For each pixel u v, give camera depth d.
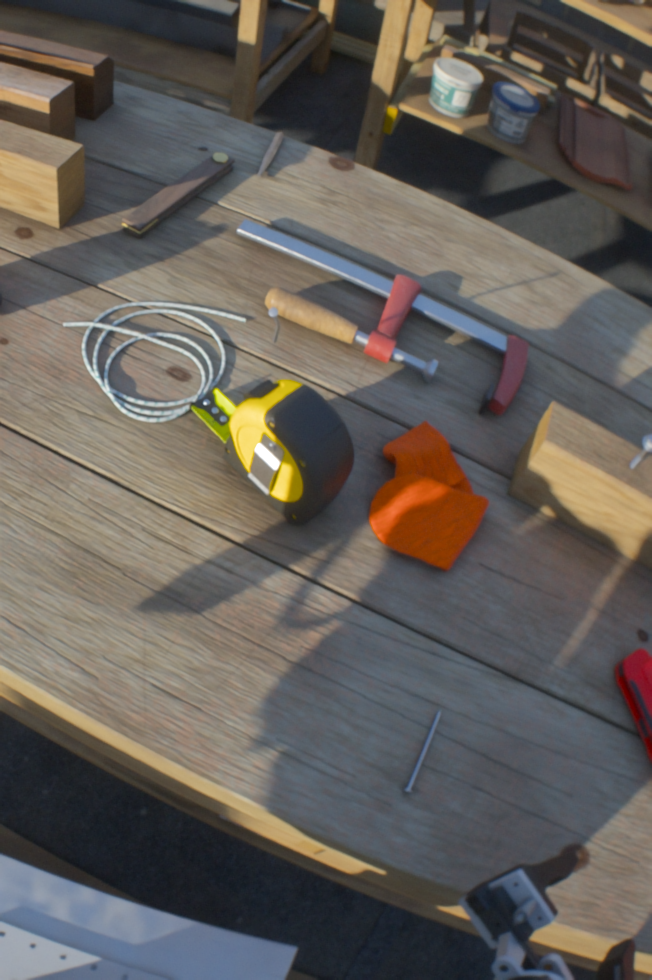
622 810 0.454
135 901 1.141
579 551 0.594
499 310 0.760
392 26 1.803
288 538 0.611
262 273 0.782
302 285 0.773
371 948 1.065
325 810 0.484
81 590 0.588
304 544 0.608
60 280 0.774
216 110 2.140
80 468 0.650
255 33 1.862
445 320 0.730
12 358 0.717
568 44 2.554
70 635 0.567
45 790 1.271
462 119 1.955
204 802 0.633
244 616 0.574
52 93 0.840
